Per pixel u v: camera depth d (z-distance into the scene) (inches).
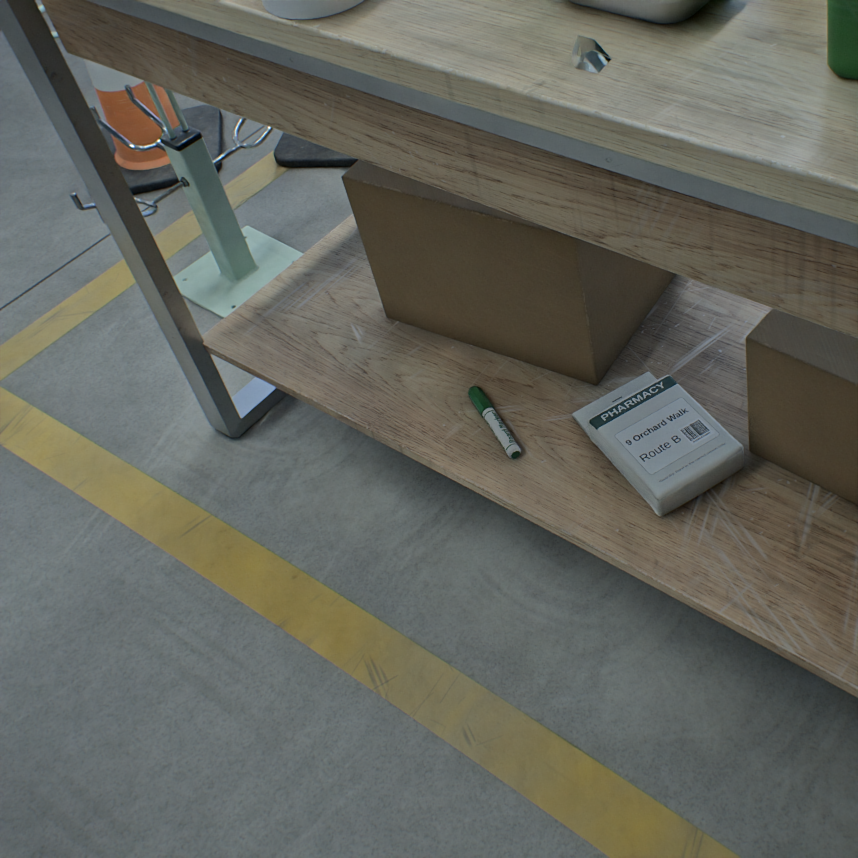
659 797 53.10
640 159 33.77
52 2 52.28
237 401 73.97
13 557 68.81
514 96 33.27
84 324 83.55
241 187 93.52
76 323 83.73
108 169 59.34
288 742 57.67
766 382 52.19
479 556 63.95
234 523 68.19
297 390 64.15
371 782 55.56
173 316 65.77
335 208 89.73
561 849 52.09
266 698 59.59
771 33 33.28
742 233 34.56
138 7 45.98
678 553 52.87
